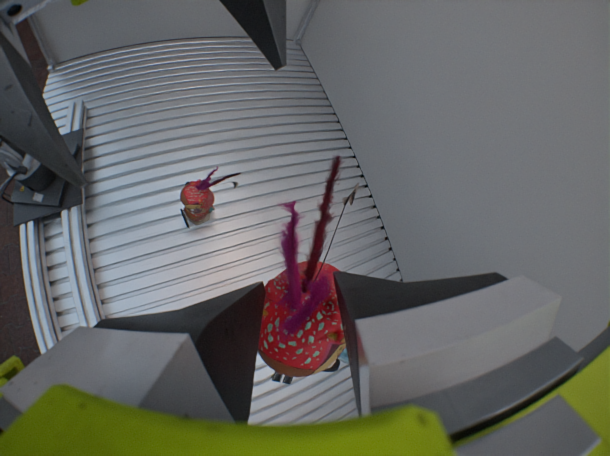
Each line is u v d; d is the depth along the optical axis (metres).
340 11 0.520
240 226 0.491
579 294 0.219
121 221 0.393
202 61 0.563
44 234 0.310
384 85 0.500
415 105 0.447
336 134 0.668
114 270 0.365
